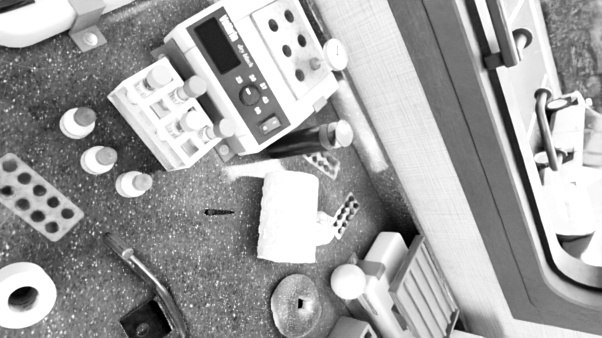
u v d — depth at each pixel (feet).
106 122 1.296
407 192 2.376
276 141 1.752
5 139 1.088
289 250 1.533
